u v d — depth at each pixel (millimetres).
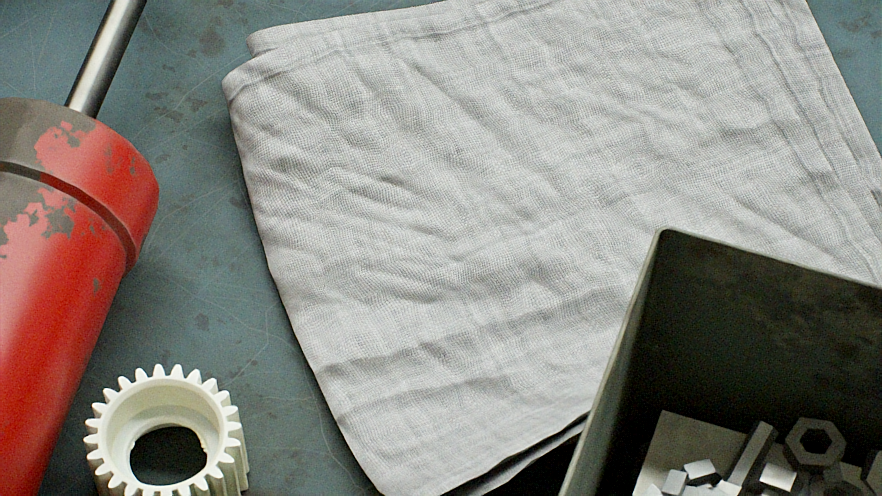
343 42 621
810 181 612
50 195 551
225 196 614
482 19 641
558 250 600
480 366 581
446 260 598
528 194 609
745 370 525
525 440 547
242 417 578
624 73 631
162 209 612
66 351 544
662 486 522
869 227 604
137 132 625
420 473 551
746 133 620
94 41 602
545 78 630
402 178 610
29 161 551
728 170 614
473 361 582
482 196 609
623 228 604
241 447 557
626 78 630
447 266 597
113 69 600
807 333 505
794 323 504
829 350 508
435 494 541
